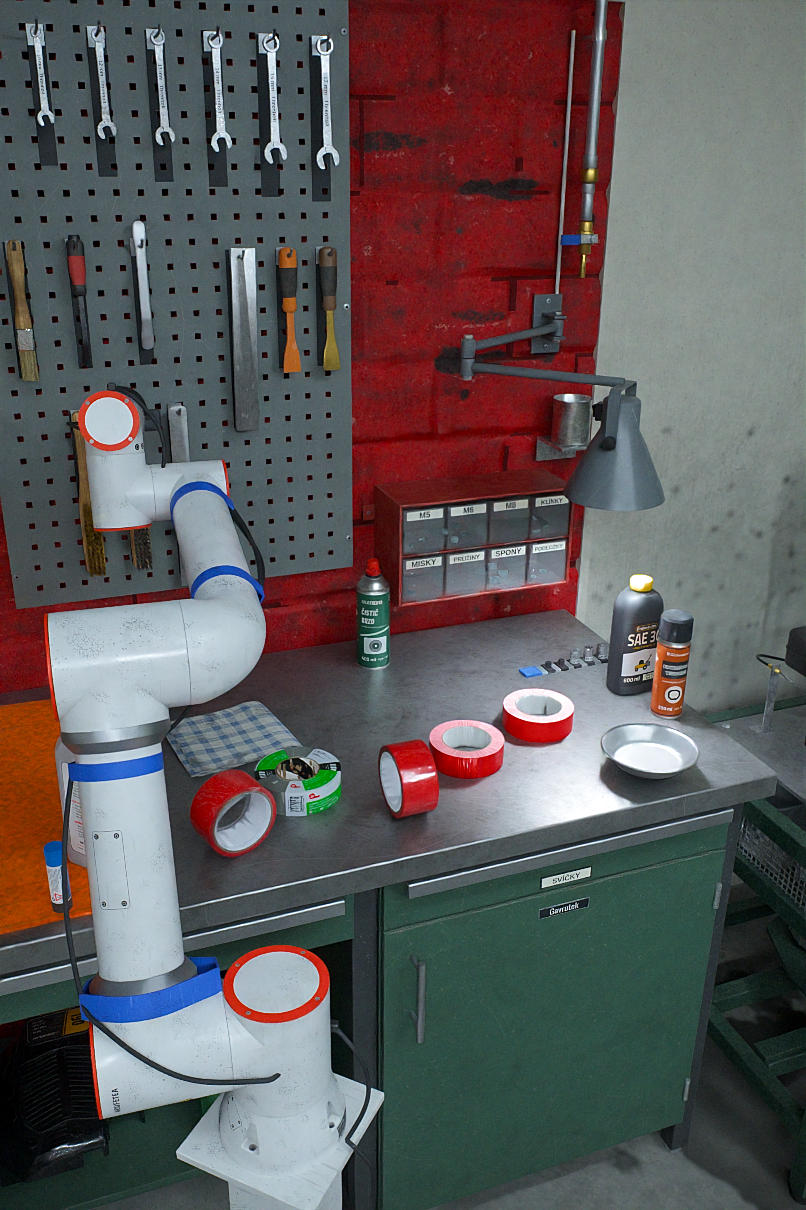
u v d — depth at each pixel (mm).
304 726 1809
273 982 1165
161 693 1117
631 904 1723
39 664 1938
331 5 1676
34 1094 1888
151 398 1805
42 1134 1814
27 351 1669
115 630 1102
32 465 1777
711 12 1923
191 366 1809
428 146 1840
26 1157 1803
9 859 1458
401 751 1532
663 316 2123
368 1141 1745
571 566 2295
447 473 2088
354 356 1932
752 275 2160
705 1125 2136
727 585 2445
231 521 1385
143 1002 1095
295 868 1452
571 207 1971
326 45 1695
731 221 2097
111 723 1090
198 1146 1216
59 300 1696
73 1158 1807
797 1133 1958
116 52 1595
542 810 1585
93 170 1644
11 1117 1975
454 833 1530
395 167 1833
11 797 1597
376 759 1713
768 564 2466
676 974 1830
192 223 1724
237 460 1899
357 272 1879
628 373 2143
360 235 1853
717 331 2181
